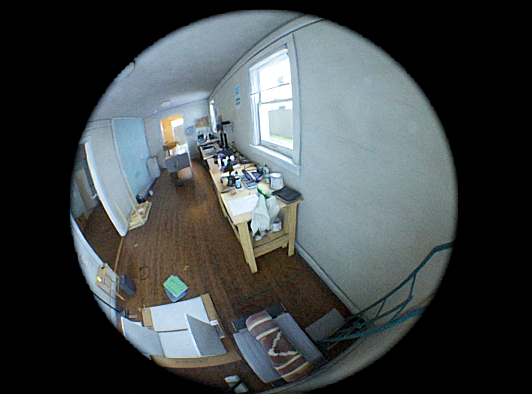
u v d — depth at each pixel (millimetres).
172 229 2053
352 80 455
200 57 970
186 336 759
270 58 873
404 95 244
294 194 1220
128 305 815
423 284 300
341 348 612
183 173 4127
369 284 753
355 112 561
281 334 623
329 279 1209
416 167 356
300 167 1181
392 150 458
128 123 2224
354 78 436
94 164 1015
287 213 1375
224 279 1389
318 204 1139
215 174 1769
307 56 579
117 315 573
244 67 1335
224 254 1675
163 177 4118
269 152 1554
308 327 893
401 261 500
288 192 1269
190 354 588
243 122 2007
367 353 302
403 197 468
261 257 1625
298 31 438
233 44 825
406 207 459
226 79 2003
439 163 216
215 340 713
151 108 2672
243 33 603
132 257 1485
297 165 1190
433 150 230
